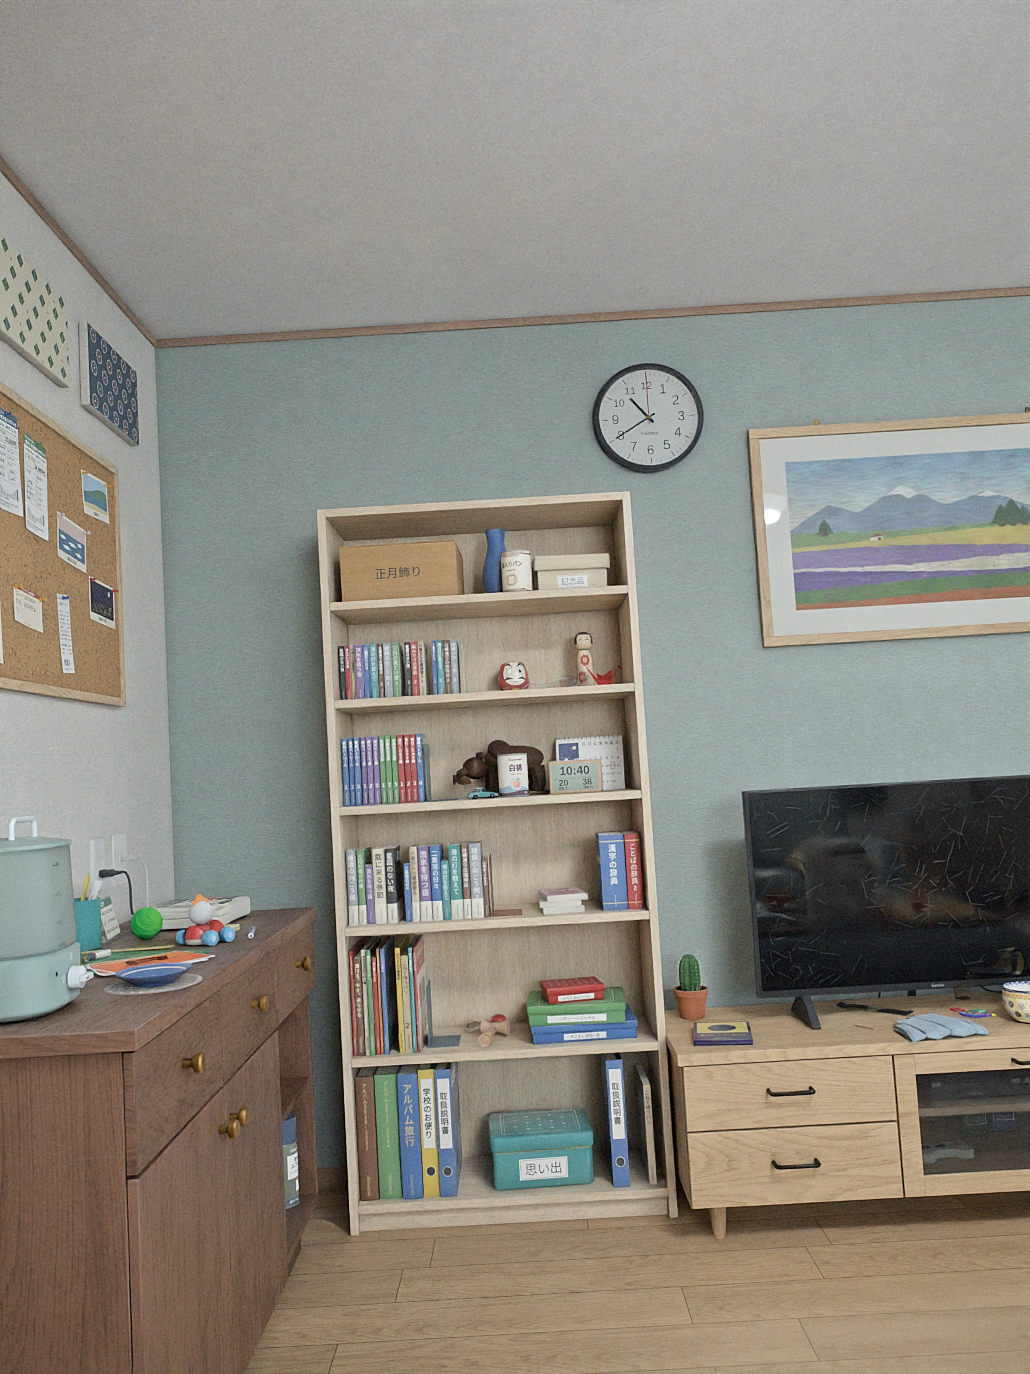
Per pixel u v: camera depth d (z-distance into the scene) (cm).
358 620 287.4
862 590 295.4
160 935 225.7
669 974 290.1
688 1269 230.2
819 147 225.5
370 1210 257.2
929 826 265.6
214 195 230.4
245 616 297.6
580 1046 259.8
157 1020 146.7
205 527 299.3
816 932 264.1
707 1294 219.0
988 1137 266.8
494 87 199.4
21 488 211.7
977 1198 257.5
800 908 264.5
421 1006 270.2
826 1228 246.0
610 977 288.4
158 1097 147.6
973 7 185.4
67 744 229.0
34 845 149.2
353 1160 258.0
